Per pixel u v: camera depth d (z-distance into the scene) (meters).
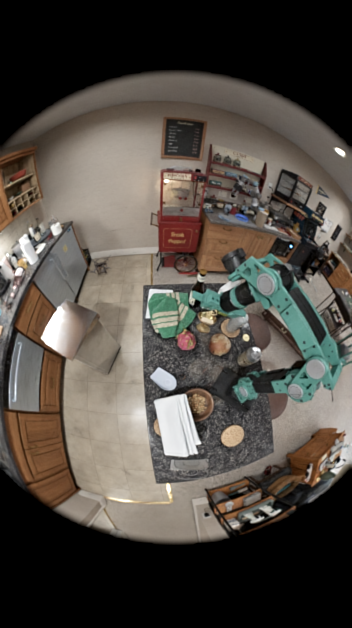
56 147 0.541
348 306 1.227
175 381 0.530
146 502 0.477
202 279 0.595
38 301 0.943
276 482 0.382
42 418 0.637
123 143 0.865
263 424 0.435
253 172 1.208
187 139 0.907
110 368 1.348
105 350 1.175
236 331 0.684
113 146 0.868
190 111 0.530
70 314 0.888
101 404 1.142
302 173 0.985
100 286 1.941
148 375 0.555
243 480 0.623
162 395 0.514
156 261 2.286
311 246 1.644
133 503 0.438
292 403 1.172
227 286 0.680
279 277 0.211
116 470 0.729
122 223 1.857
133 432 1.026
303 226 1.542
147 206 1.696
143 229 2.004
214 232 1.545
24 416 0.448
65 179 1.029
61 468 0.439
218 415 0.474
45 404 0.762
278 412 0.651
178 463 0.346
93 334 0.943
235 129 0.703
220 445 0.396
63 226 1.277
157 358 0.598
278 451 0.824
